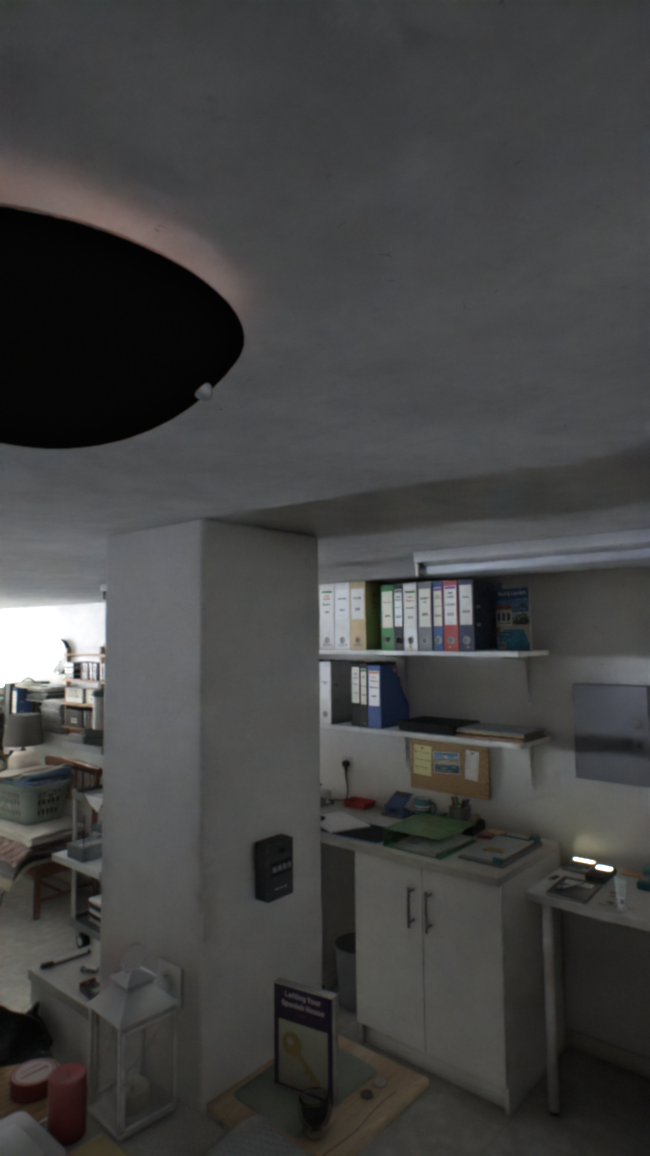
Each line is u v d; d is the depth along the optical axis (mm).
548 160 380
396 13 289
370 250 467
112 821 1696
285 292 524
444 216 430
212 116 345
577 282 513
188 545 1559
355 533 1803
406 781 3550
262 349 629
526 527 1727
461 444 955
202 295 462
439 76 322
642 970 2769
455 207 421
